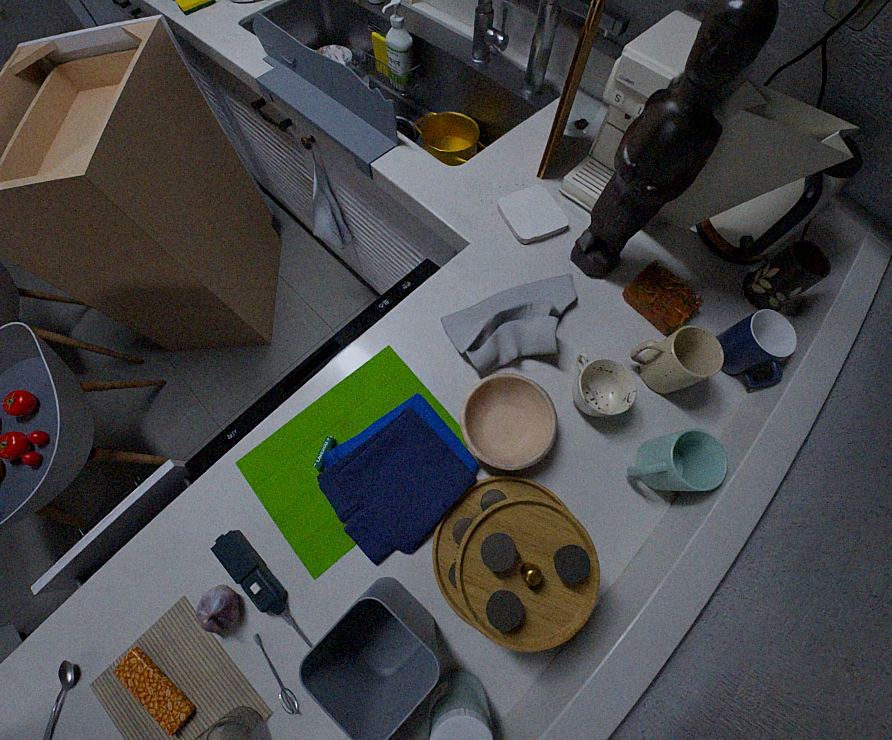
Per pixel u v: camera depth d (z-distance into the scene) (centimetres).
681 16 47.6
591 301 60.3
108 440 132.1
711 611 37.0
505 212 64.0
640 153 40.8
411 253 91.8
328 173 93.2
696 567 39.5
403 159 69.7
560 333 58.3
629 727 33.4
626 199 47.6
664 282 58.5
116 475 128.0
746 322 50.3
